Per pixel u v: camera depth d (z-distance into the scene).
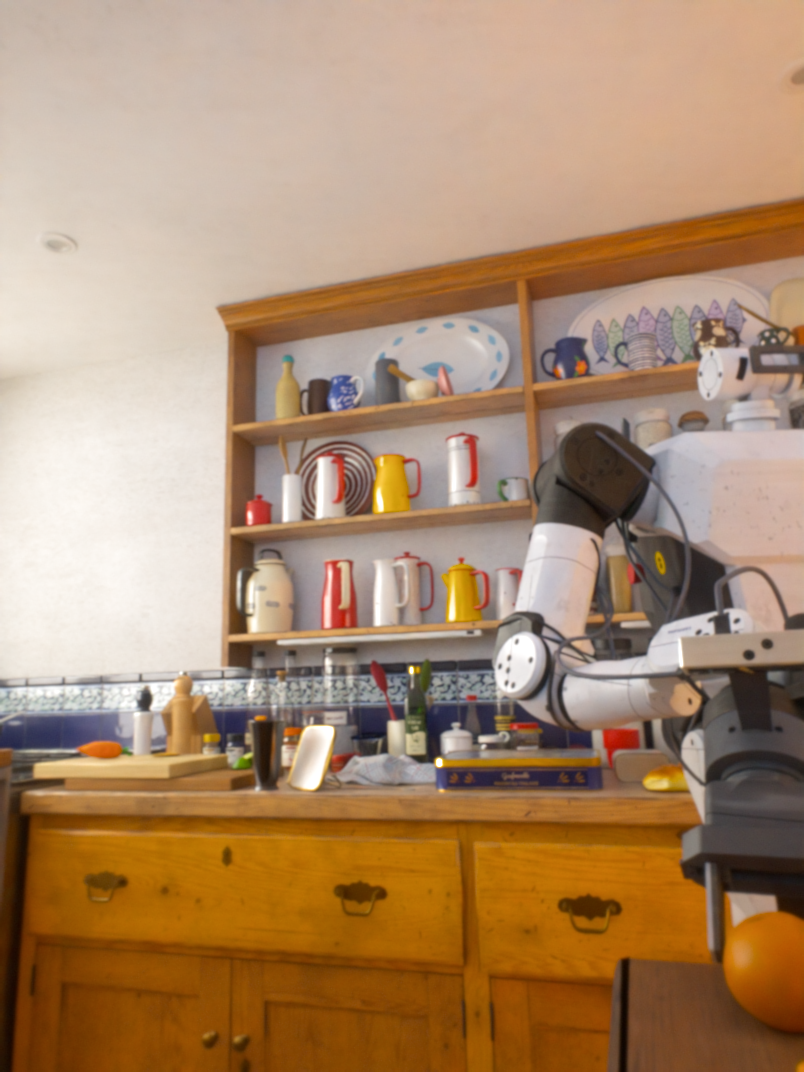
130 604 2.548
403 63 1.502
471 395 2.173
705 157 1.796
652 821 1.386
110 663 2.525
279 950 1.537
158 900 1.630
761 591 0.906
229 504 2.334
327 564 2.226
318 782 1.619
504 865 1.419
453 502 2.150
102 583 2.595
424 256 2.169
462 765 1.559
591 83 1.566
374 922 1.494
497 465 2.278
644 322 2.224
